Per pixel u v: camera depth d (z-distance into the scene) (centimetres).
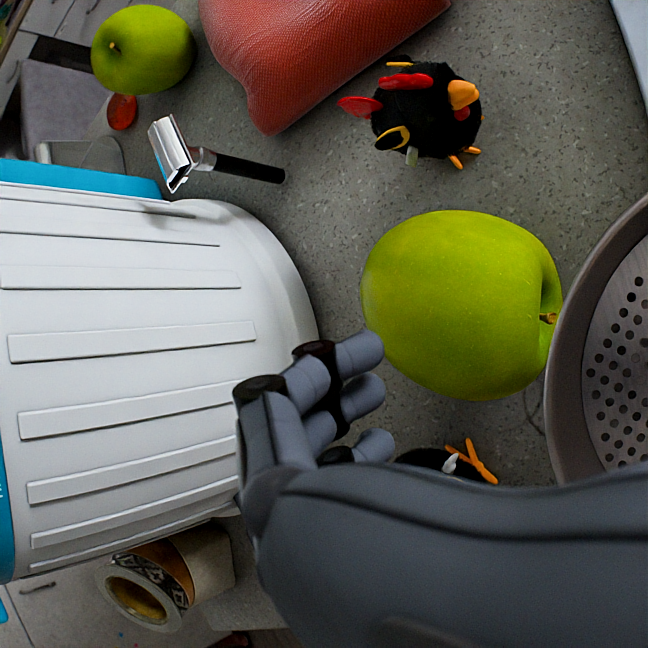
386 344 22.5
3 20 155.8
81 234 24.1
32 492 18.0
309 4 30.8
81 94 149.8
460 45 28.5
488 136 27.6
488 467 27.2
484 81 27.6
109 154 53.2
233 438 28.0
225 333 28.2
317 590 5.4
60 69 149.7
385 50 30.1
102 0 156.3
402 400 30.9
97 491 21.1
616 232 12.5
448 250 20.1
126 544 25.0
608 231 12.6
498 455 26.9
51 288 20.9
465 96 20.1
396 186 31.4
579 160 24.3
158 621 34.0
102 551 23.6
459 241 20.2
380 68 32.0
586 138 24.0
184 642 148.4
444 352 20.0
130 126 51.0
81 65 202.1
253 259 33.6
